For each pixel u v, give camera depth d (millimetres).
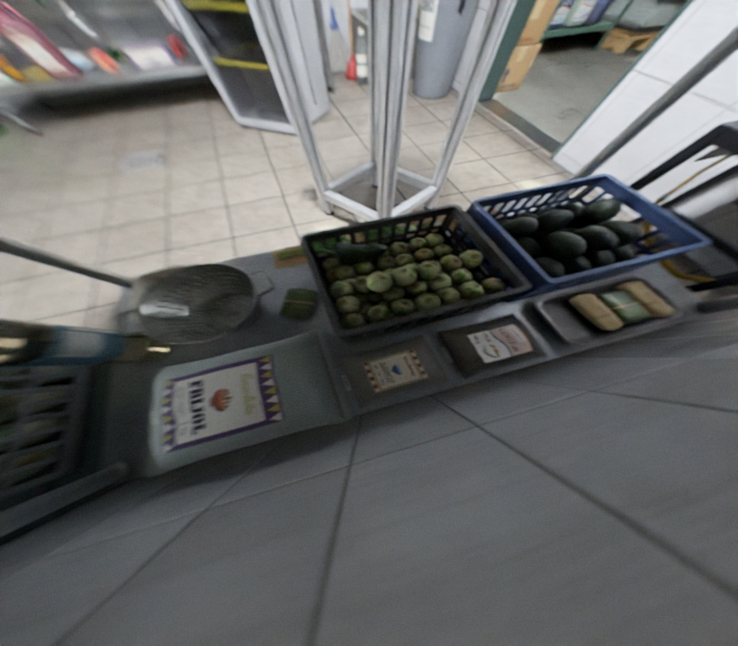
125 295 509
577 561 100
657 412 200
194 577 150
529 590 94
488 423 270
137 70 1175
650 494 123
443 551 121
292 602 115
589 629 78
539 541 113
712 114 628
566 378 364
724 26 565
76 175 1080
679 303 470
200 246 853
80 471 405
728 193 655
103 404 457
